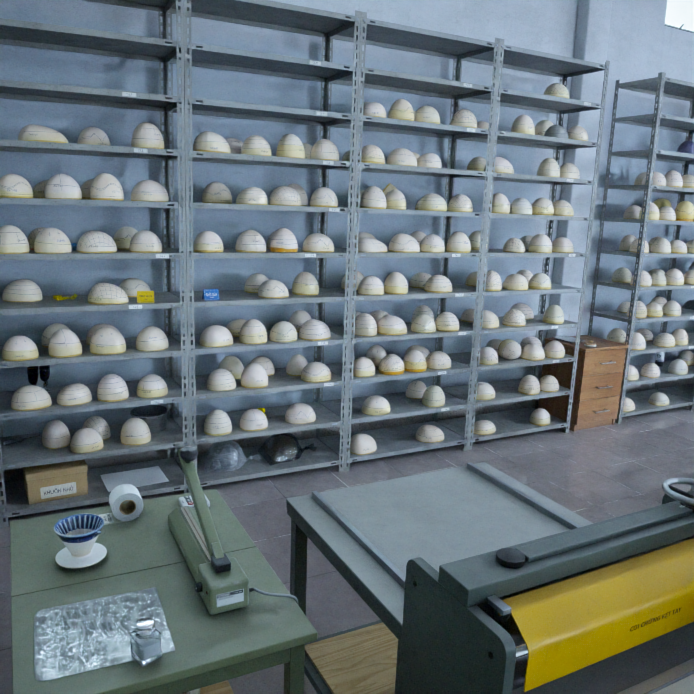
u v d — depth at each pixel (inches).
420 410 177.93
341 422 166.82
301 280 159.36
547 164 182.58
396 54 175.68
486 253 176.72
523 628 48.60
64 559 60.89
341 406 165.80
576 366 201.99
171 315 157.22
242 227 166.47
